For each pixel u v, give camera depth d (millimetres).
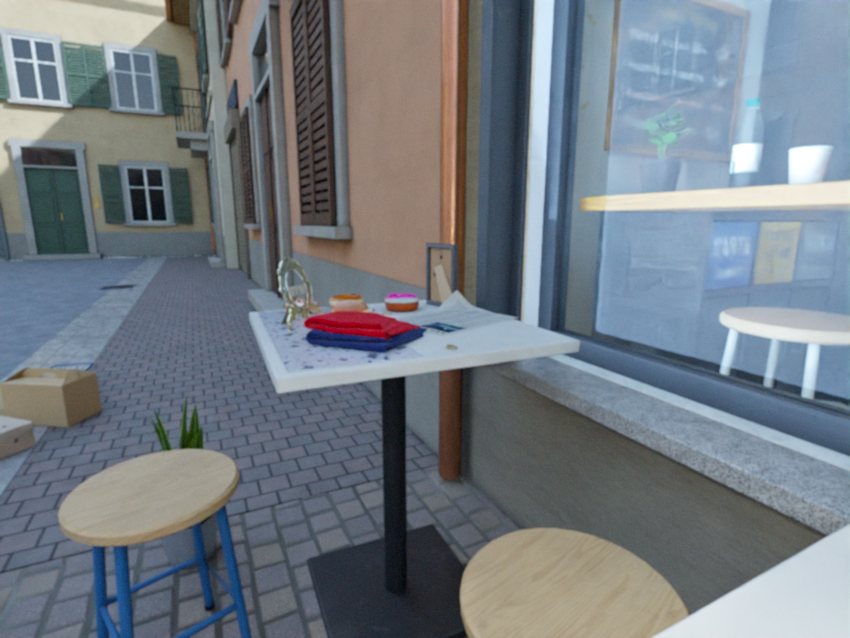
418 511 1630
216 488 954
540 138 1344
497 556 760
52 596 1264
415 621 1142
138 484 968
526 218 1386
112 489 950
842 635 276
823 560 337
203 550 1163
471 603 666
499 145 1358
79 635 1139
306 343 933
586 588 694
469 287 1712
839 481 701
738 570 900
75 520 851
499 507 1649
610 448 1163
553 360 1314
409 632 1111
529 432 1454
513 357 905
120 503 903
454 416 1741
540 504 1436
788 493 678
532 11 1276
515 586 698
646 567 736
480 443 1727
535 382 1179
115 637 937
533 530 825
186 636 946
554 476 1365
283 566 1371
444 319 1170
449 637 1105
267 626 1166
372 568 1316
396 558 1210
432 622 1139
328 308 1312
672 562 1031
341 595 1221
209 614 1201
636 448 1091
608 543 791
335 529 1541
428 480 1834
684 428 881
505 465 1591
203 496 926
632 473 1108
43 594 1271
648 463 1065
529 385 1202
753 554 871
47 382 2297
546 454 1389
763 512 849
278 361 818
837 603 299
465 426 1818
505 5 1287
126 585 858
